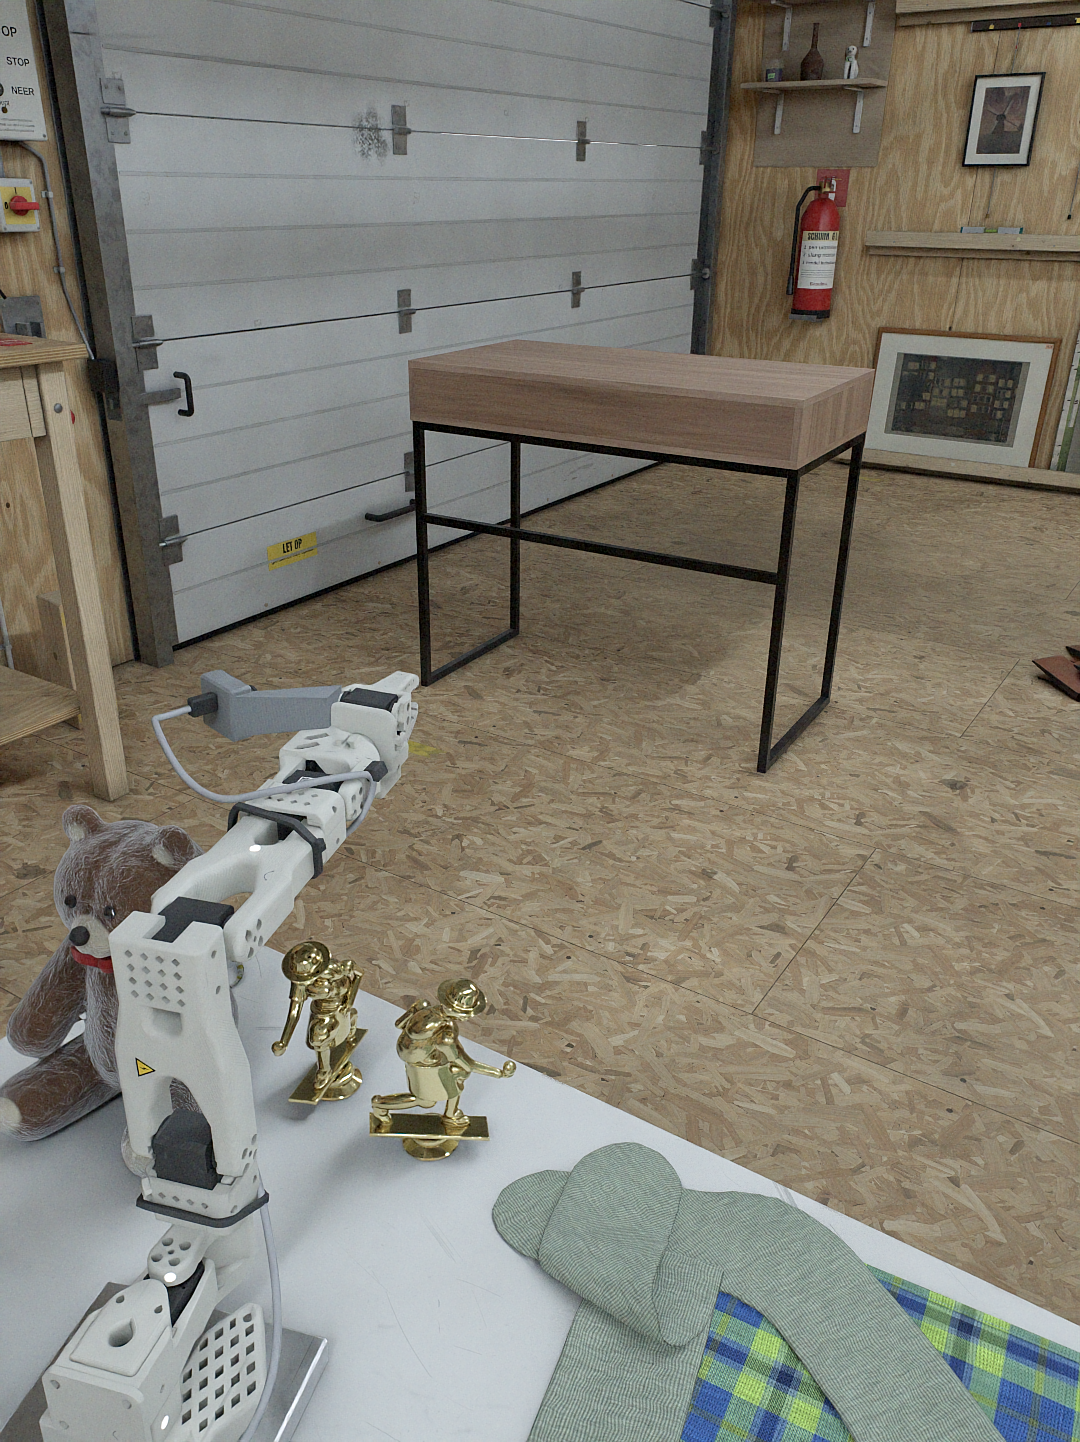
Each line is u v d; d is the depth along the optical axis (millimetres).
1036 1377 641
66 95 2486
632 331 4729
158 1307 575
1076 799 2420
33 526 2718
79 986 787
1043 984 1860
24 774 2468
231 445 3096
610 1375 636
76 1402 549
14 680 2416
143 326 2780
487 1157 779
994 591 3648
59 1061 792
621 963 1894
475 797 2397
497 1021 1760
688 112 4678
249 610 3293
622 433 2385
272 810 658
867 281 4983
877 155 4793
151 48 2633
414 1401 626
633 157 4417
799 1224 727
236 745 2604
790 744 2629
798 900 2066
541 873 2136
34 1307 676
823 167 4926
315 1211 738
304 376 3260
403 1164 773
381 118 3273
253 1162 618
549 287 4162
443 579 3703
